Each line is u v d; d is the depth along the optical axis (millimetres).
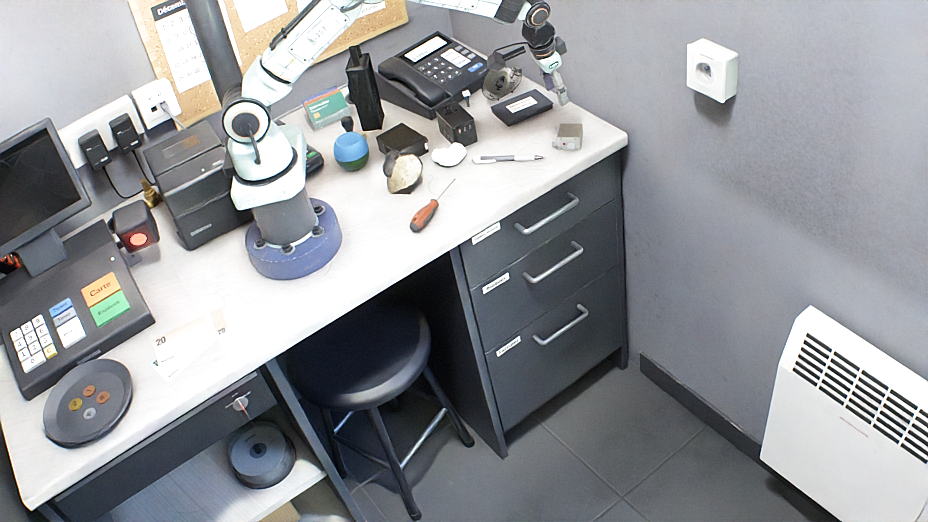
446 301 1559
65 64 1298
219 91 1201
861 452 1331
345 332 1586
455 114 1533
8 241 1161
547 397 1855
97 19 1304
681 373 1899
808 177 1247
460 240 1368
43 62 1263
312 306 1241
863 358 1269
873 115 1081
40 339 1140
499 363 1657
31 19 1208
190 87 1504
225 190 1343
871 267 1233
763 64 1199
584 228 1631
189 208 1311
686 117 1410
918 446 1210
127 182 1510
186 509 1400
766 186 1337
